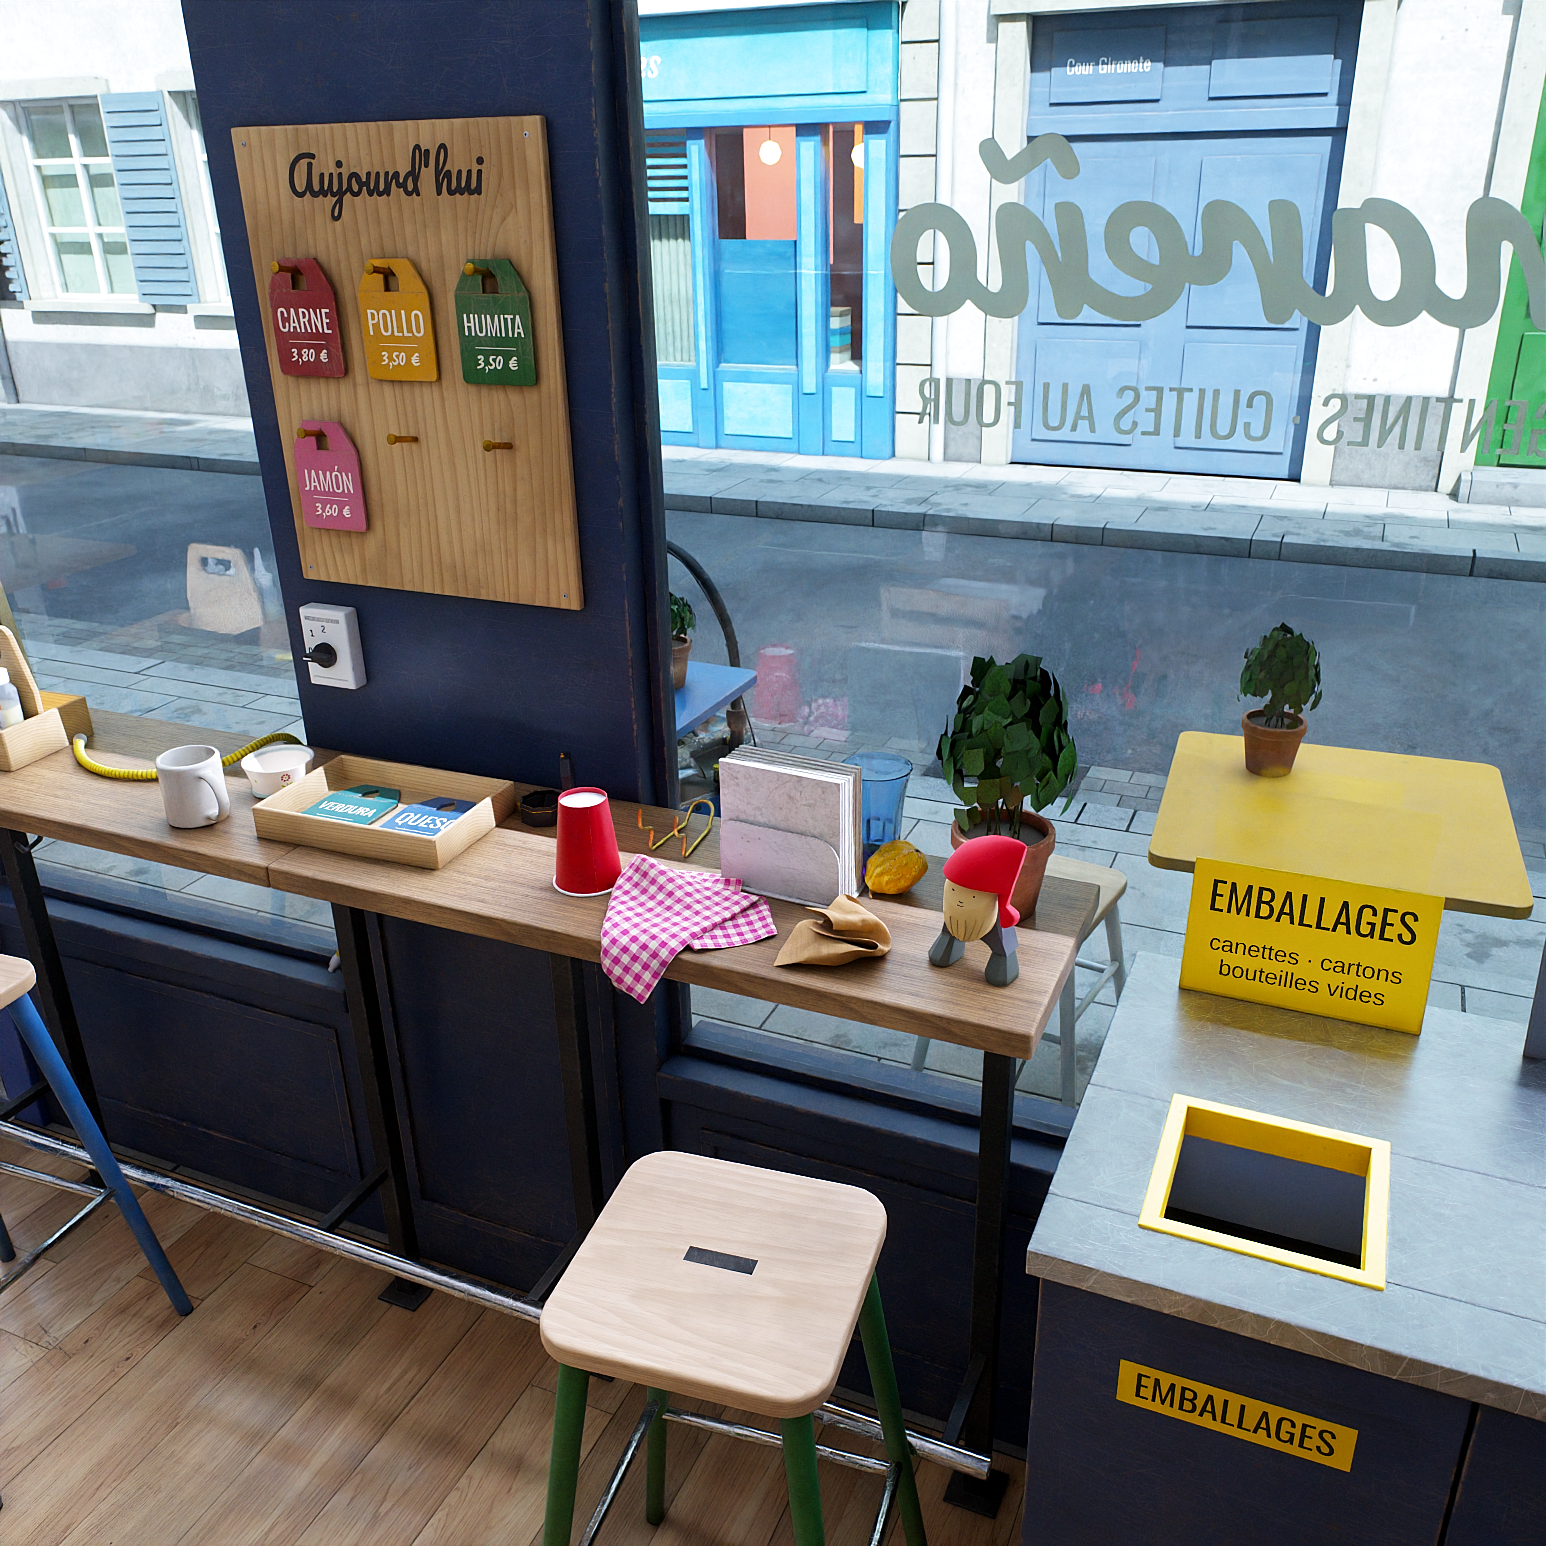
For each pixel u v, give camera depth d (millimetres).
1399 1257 1202
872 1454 2129
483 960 2177
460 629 1943
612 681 1871
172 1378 2291
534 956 2128
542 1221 2361
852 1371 2221
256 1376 2292
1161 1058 1475
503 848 1788
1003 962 1460
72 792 1979
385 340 1777
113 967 2619
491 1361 2311
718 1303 1445
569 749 1945
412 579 1922
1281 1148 1371
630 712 1878
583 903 1649
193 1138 2728
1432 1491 1156
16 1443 2179
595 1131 2128
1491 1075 1436
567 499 1770
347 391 1845
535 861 1752
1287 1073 1446
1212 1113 1388
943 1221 2023
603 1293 1461
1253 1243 1217
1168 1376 1223
